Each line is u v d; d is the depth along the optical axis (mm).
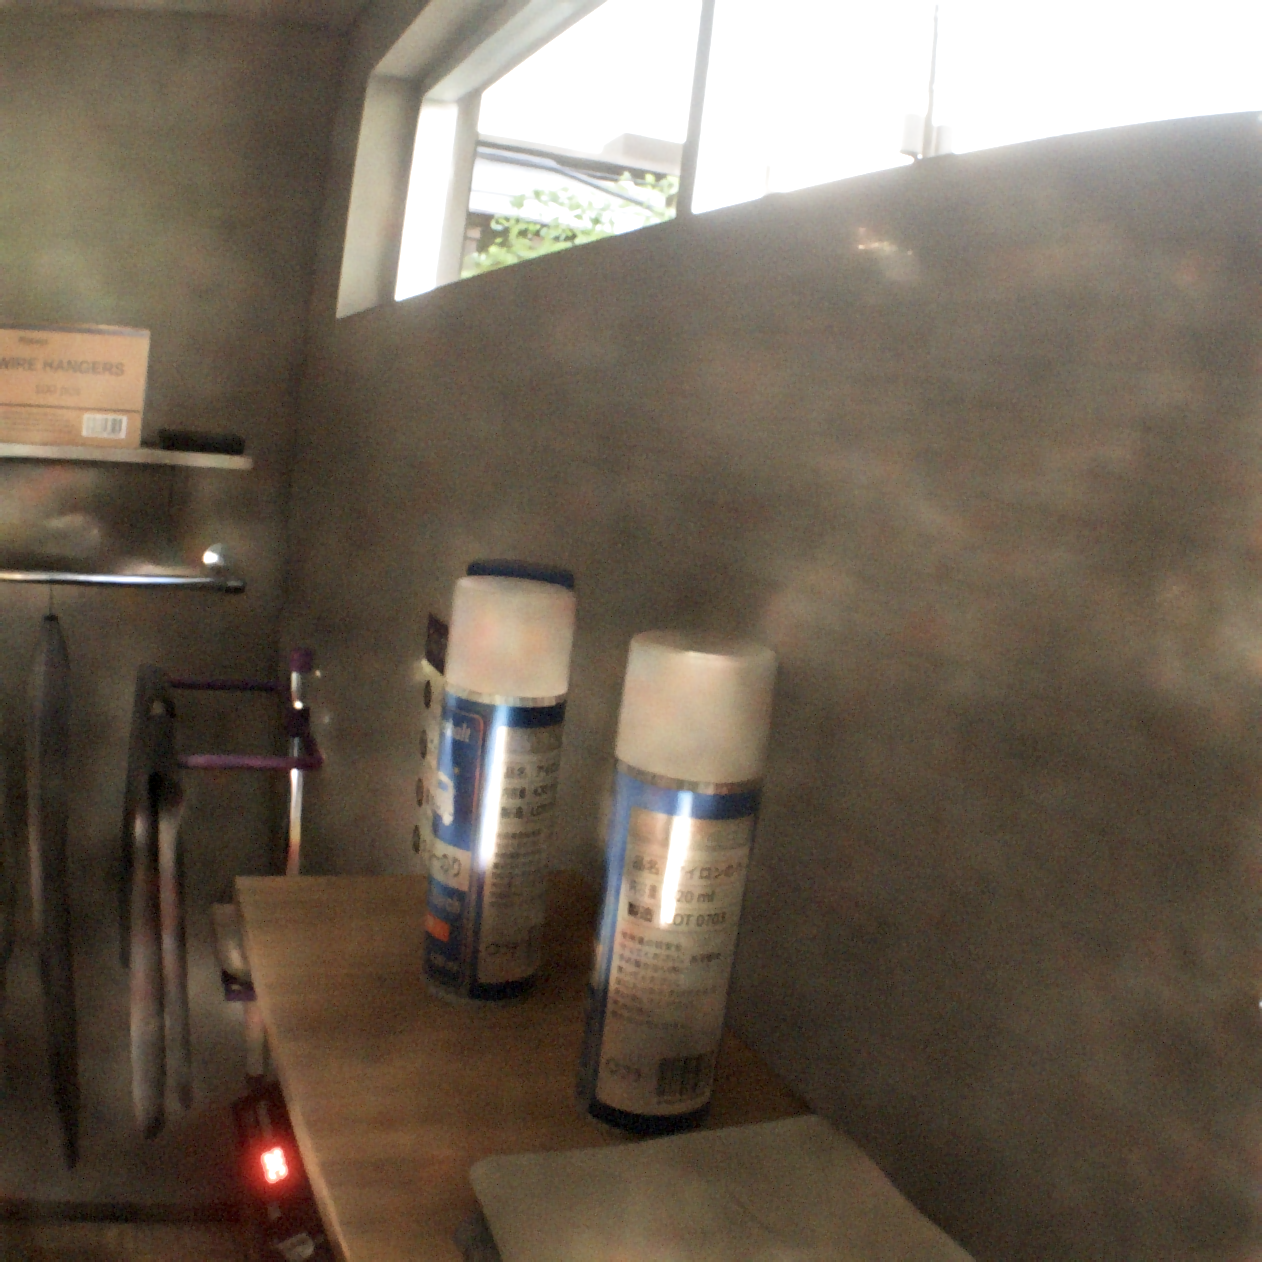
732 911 492
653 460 740
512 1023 596
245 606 2253
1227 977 333
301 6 1948
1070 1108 391
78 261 1989
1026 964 421
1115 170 386
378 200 1865
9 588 2057
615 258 810
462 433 1141
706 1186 406
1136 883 374
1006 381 445
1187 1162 335
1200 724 353
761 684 475
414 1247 405
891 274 515
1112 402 393
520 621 574
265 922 672
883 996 501
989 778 448
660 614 723
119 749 2202
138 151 1987
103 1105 2311
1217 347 347
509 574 657
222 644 2249
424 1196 439
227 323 2130
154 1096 1348
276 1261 1027
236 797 2317
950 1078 455
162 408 2114
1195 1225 326
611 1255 360
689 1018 491
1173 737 364
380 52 1741
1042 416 426
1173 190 360
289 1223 1076
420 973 639
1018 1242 405
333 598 1750
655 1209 390
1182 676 361
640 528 754
